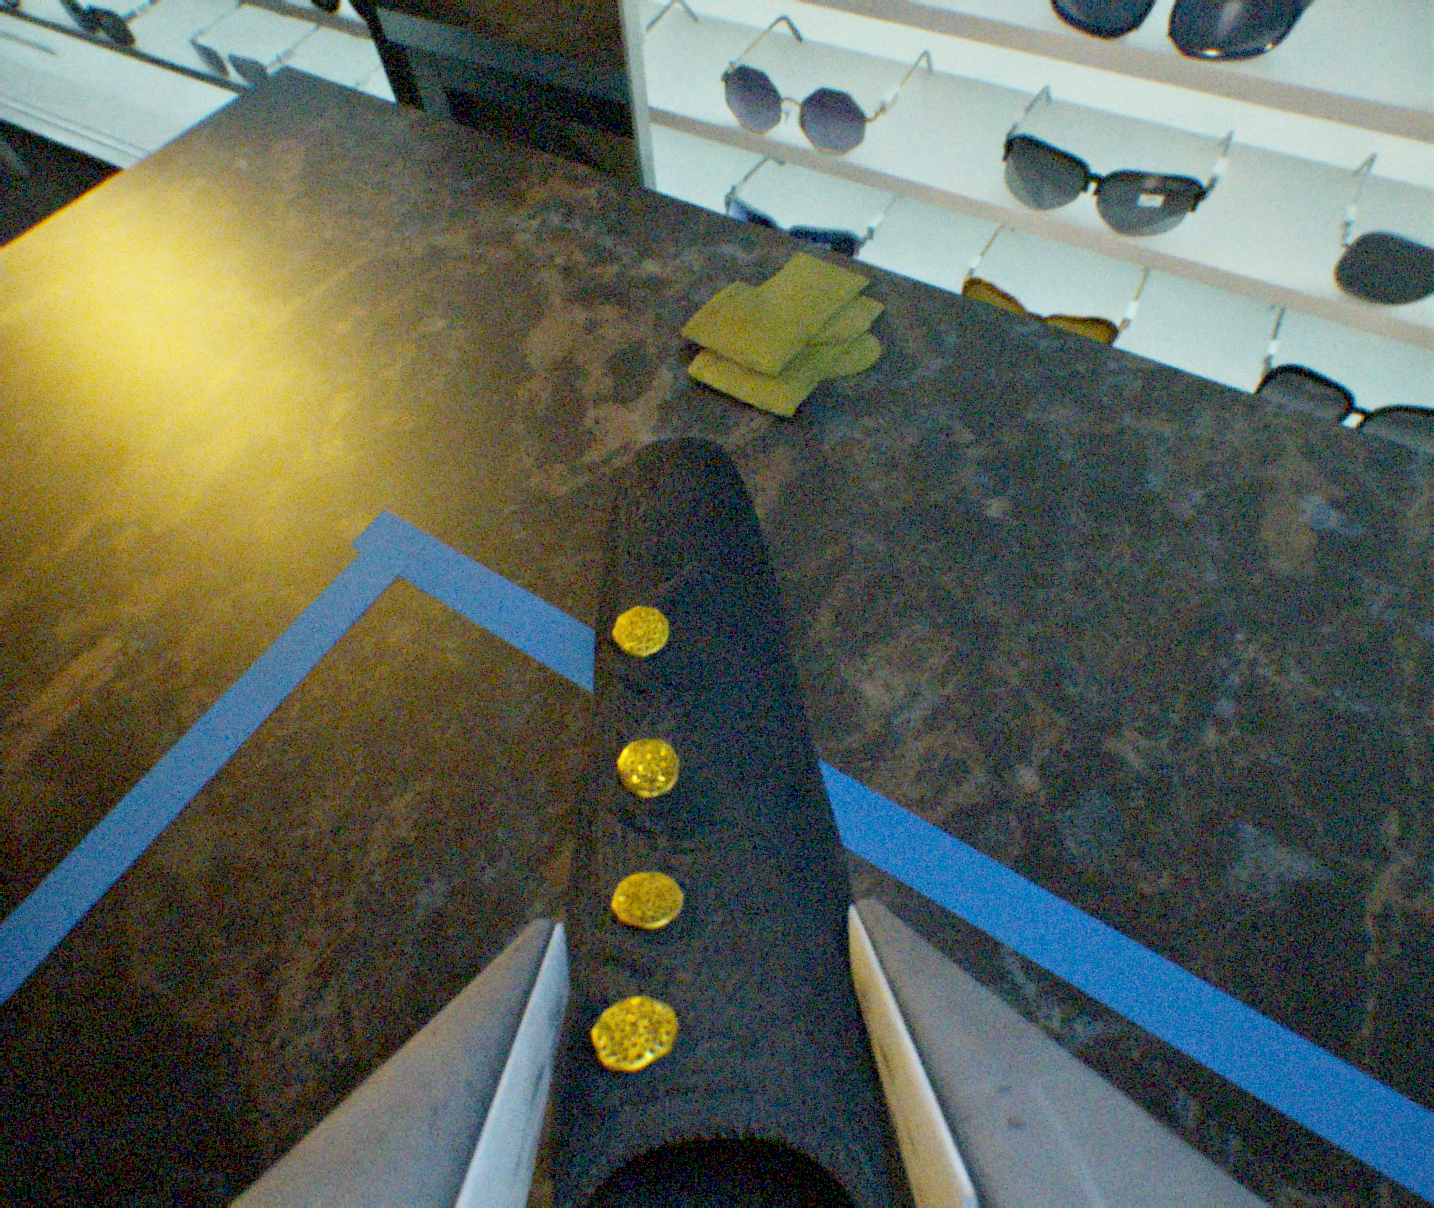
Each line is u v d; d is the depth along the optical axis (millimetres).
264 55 1014
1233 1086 301
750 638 167
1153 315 704
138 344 542
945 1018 92
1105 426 466
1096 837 349
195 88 1246
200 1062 321
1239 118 617
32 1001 336
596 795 155
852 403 484
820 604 415
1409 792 352
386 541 448
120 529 462
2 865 366
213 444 492
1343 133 591
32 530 465
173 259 588
